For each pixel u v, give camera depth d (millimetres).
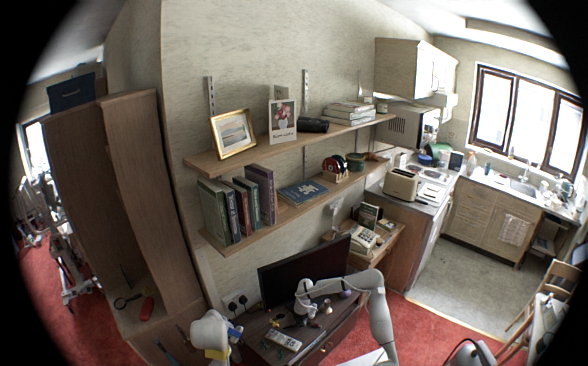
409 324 1832
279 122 983
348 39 1362
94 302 1792
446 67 2032
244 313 1395
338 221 1934
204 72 838
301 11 1044
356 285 1037
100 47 1928
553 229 2064
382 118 1498
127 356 1396
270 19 947
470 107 2535
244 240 988
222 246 951
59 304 1605
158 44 689
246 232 998
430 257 2562
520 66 1870
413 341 1672
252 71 990
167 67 727
